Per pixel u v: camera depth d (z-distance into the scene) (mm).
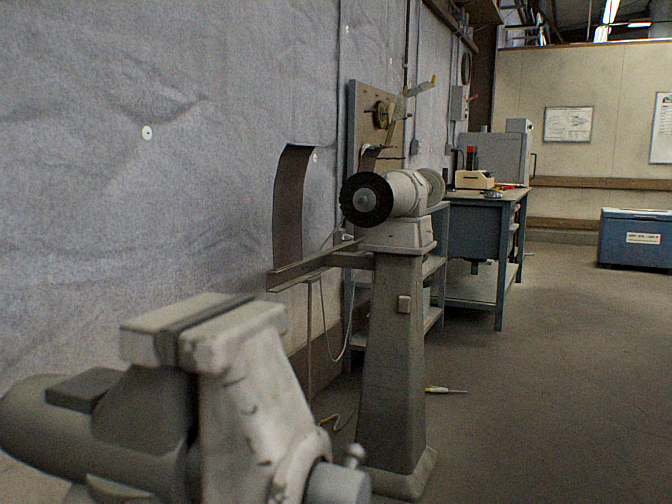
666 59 6831
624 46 6979
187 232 1686
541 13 7305
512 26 8163
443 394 2711
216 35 1740
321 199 2596
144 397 492
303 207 2420
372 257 1918
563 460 2138
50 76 1208
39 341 1237
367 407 1929
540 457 2156
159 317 485
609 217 5780
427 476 1959
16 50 1132
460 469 2062
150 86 1496
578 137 7327
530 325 3860
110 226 1395
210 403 466
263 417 462
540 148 7532
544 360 3195
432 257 3582
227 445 466
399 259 1849
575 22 16033
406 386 1871
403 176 1762
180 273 1668
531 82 7450
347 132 2814
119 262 1434
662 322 3994
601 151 7256
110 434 515
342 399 2633
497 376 2947
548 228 7648
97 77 1325
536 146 7547
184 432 500
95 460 521
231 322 474
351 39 2818
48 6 1190
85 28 1281
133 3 1405
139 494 498
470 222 3723
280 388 493
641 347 3450
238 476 466
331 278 2794
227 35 1792
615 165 7219
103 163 1361
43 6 1180
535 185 7628
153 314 493
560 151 7443
